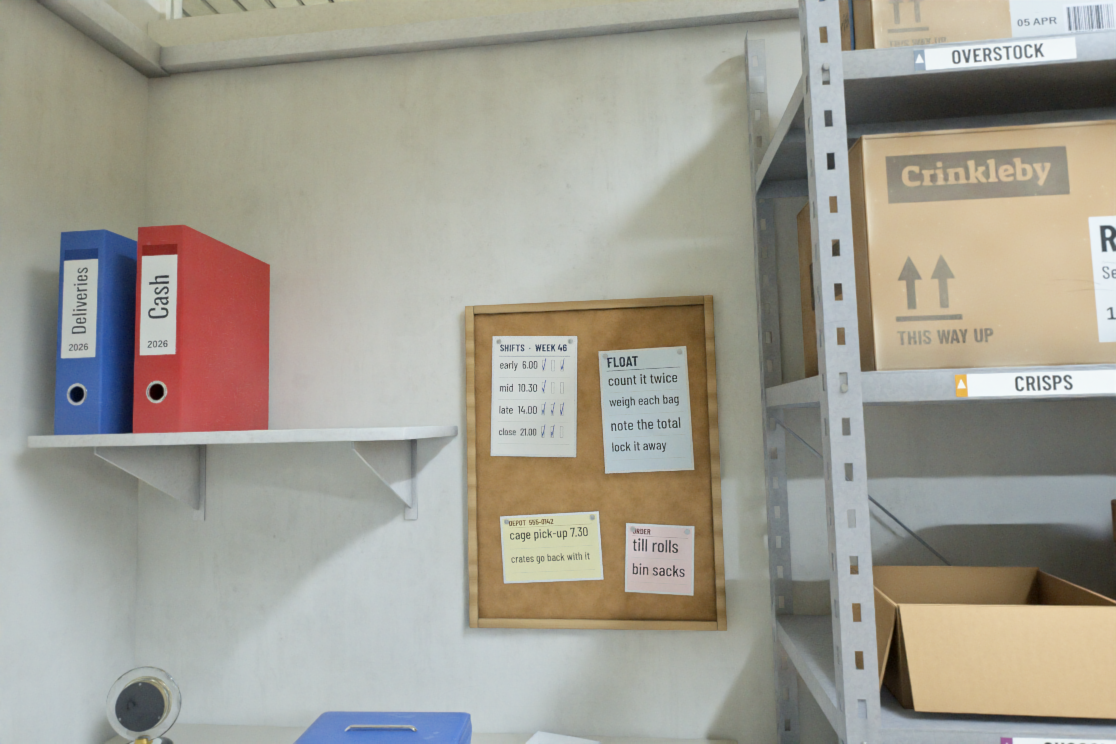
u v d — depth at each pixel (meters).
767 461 1.192
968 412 1.210
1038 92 0.929
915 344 0.835
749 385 1.258
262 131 1.414
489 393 1.303
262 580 1.341
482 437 1.298
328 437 1.034
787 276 1.265
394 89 1.386
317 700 1.310
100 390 1.089
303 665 1.318
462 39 1.343
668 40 1.325
